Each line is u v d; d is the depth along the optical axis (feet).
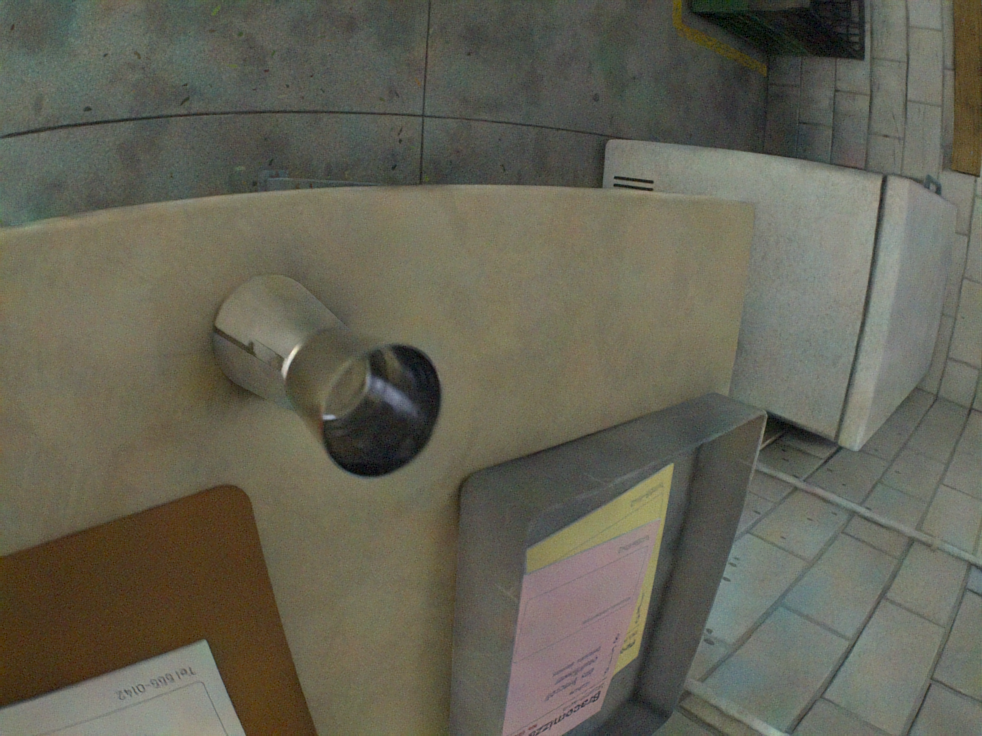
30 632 0.549
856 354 3.837
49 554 0.557
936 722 1.928
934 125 5.339
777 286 4.157
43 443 0.538
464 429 0.968
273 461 0.756
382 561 0.935
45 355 0.519
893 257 3.417
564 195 0.957
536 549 1.166
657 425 1.247
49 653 0.572
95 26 2.334
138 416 0.614
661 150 4.654
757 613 2.799
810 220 3.836
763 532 3.504
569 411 1.133
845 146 6.323
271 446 0.748
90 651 0.615
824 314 3.911
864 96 5.927
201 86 2.902
